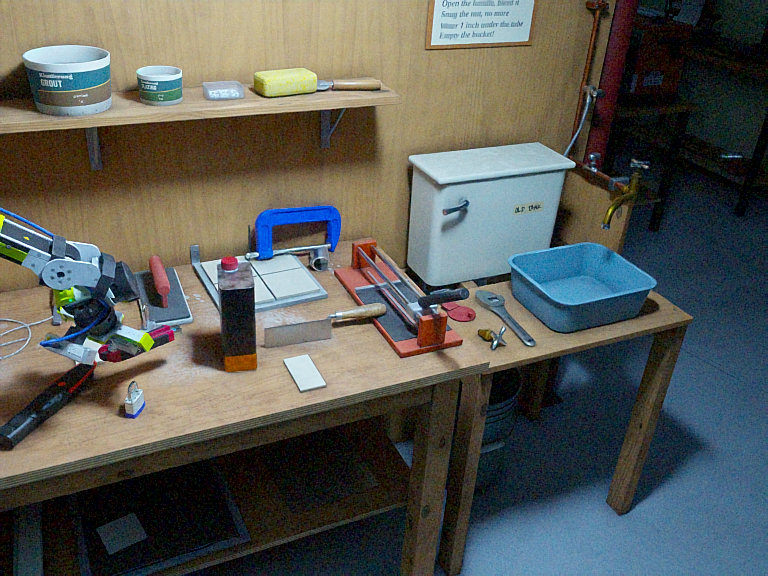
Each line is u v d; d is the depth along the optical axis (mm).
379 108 1845
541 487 2335
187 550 1637
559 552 2114
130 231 1726
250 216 1838
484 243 1951
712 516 2268
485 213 1901
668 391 2814
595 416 2658
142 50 1547
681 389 2830
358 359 1517
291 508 1771
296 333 1538
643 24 3476
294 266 1803
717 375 2924
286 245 1923
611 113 2176
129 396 1304
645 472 2421
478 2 1814
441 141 1970
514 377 2262
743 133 4733
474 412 1724
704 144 4777
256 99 1569
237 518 1724
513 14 1871
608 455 2482
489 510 2238
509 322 1806
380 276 1683
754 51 4202
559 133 2127
